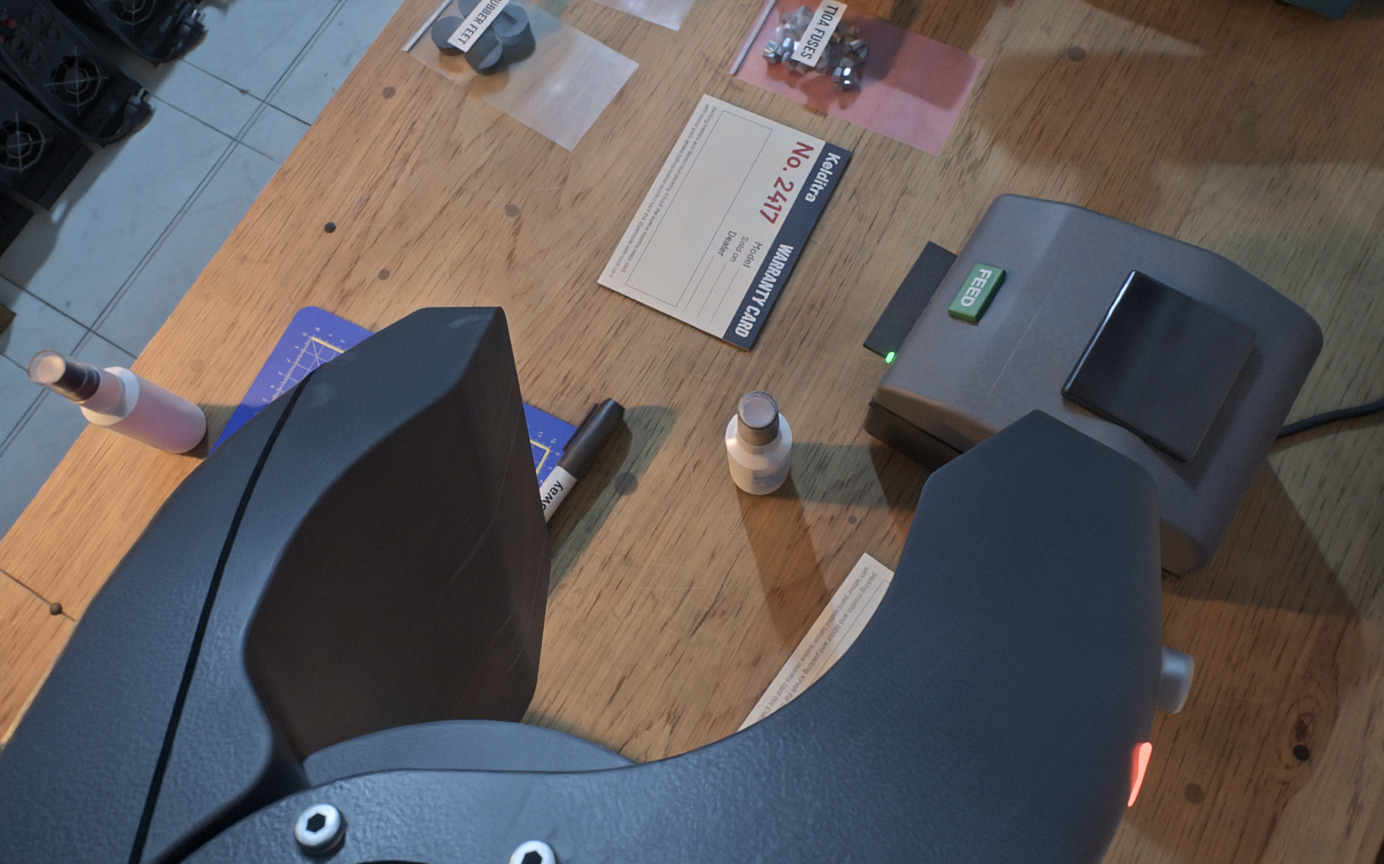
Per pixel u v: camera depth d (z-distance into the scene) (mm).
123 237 1681
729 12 682
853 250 623
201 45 1783
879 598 557
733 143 649
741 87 664
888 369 504
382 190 666
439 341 130
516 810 73
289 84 1741
